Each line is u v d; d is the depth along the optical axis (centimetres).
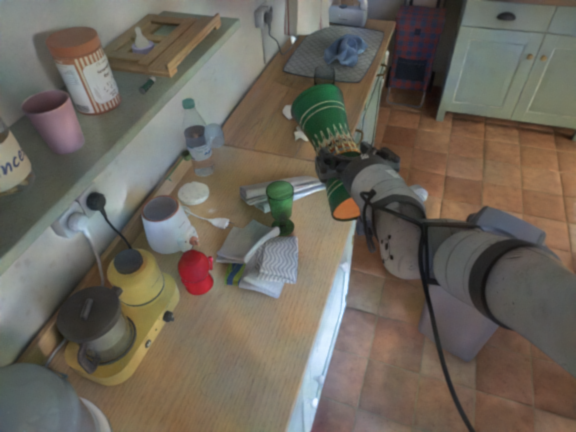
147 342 93.2
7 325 86.9
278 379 89.5
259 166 138.1
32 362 91.3
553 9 232.3
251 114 162.8
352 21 211.3
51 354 95.5
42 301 94.5
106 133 74.7
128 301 95.1
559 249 221.7
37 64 80.7
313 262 110.4
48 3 80.2
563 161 269.1
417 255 44.5
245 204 126.2
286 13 119.7
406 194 53.2
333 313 154.6
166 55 90.7
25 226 59.8
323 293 103.7
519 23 242.3
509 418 166.0
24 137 74.8
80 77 73.3
